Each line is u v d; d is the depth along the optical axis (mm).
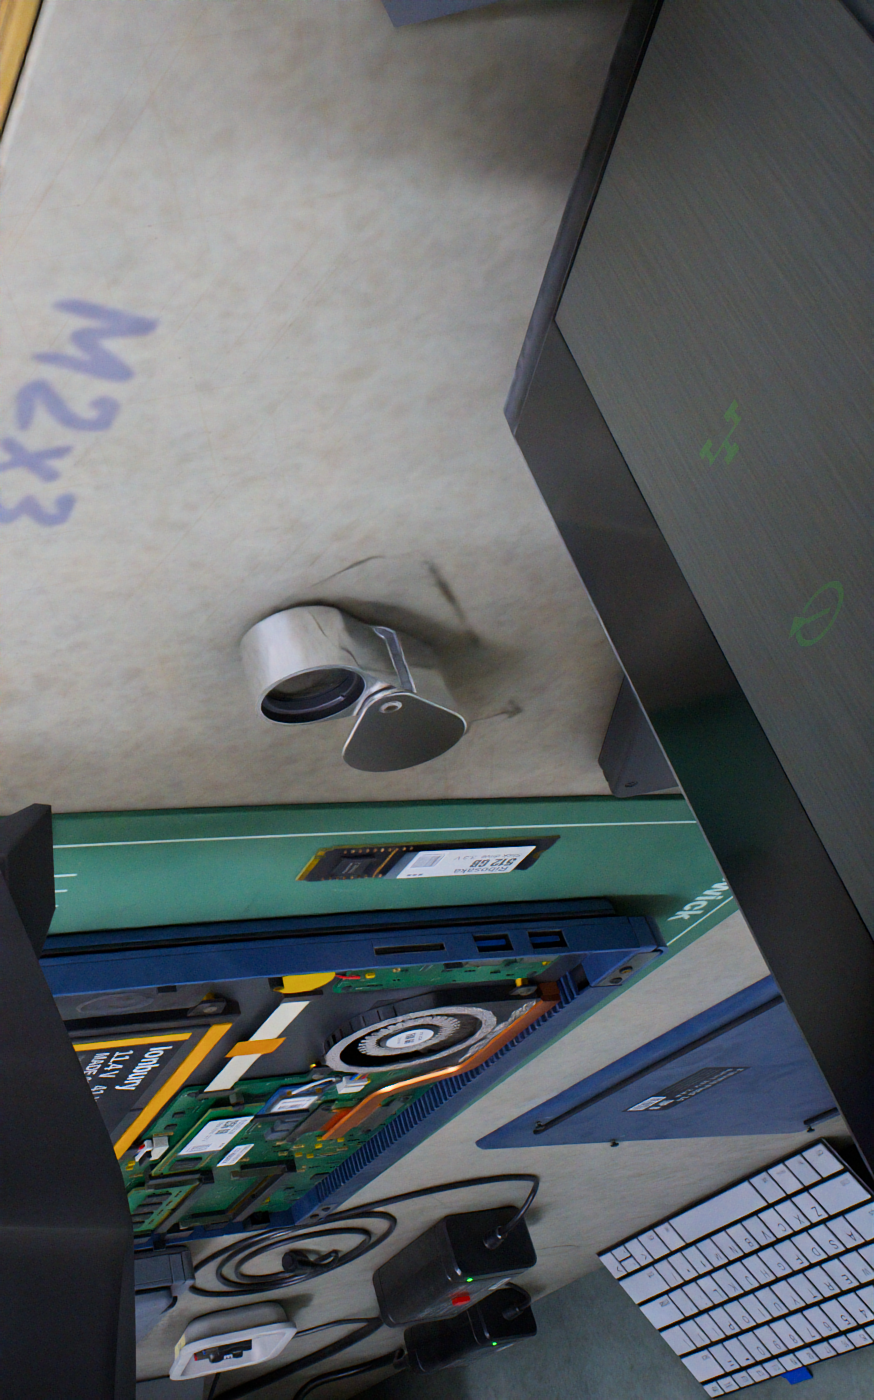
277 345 256
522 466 299
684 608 208
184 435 271
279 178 226
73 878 410
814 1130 830
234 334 252
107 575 302
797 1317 940
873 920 175
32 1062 86
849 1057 186
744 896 204
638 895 506
